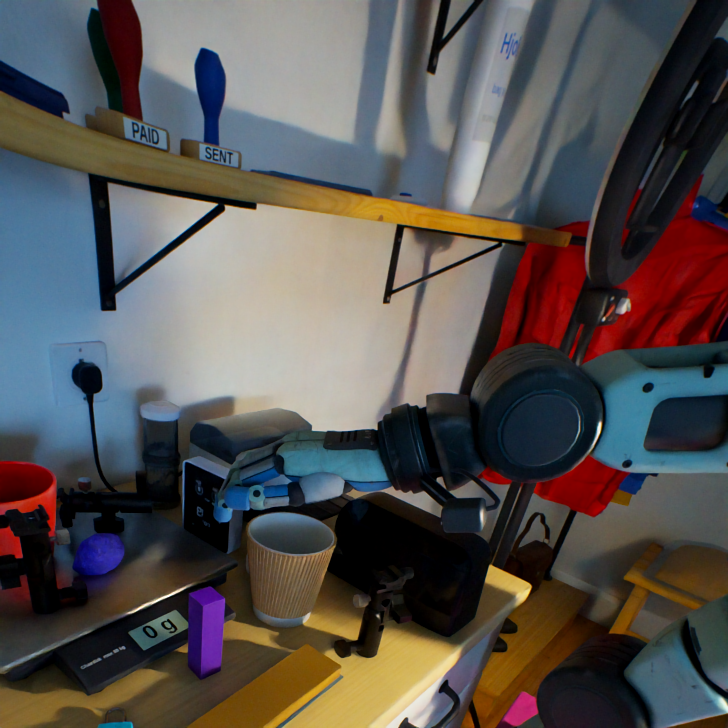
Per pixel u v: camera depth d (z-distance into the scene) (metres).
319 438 0.424
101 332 0.782
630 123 0.722
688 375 0.335
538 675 2.042
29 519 0.515
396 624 0.697
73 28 0.639
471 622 0.721
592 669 0.667
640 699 0.647
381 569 0.715
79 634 0.553
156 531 0.731
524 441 0.363
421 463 0.396
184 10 0.707
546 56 1.264
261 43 0.783
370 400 1.353
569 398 0.346
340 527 0.753
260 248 0.914
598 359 0.384
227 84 0.766
